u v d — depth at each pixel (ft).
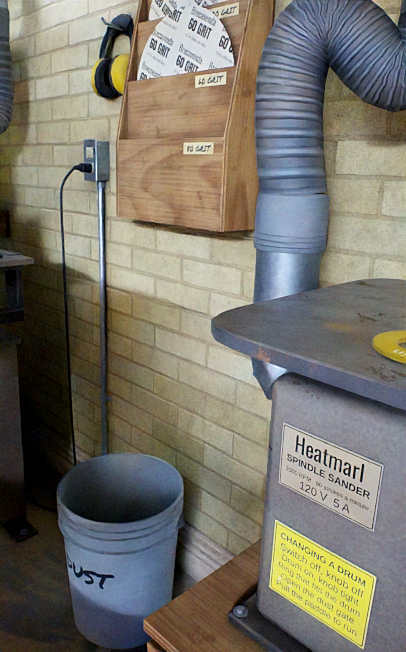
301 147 2.425
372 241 3.134
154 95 3.827
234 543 4.428
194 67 3.584
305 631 1.865
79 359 5.770
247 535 4.299
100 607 3.877
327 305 2.093
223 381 4.216
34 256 6.128
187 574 4.820
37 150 5.708
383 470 1.545
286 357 1.528
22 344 6.719
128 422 5.278
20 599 4.425
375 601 1.632
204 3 3.546
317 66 2.364
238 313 1.926
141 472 4.541
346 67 2.333
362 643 1.687
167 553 3.958
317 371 1.458
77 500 4.352
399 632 1.586
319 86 2.407
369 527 1.604
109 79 4.238
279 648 1.899
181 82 3.617
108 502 4.577
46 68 5.342
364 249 3.178
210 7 3.445
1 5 4.990
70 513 3.713
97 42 4.688
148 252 4.636
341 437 1.632
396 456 1.509
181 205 3.677
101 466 4.481
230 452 4.288
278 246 2.529
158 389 4.843
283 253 2.543
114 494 4.580
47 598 4.456
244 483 4.229
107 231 5.023
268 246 2.555
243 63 3.244
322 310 2.012
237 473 4.268
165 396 4.785
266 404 3.928
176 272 4.414
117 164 4.117
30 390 6.763
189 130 3.633
